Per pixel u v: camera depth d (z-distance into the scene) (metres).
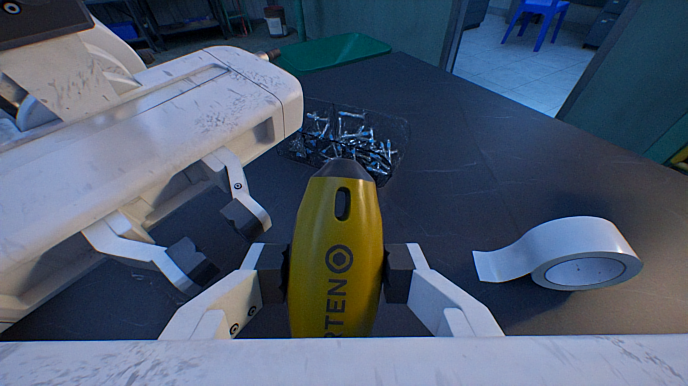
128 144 0.116
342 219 0.094
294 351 0.053
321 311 0.083
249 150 0.161
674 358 0.053
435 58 1.845
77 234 0.106
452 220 0.402
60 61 0.098
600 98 1.135
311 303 0.083
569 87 2.270
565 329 0.290
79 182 0.102
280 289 0.092
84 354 0.052
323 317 0.083
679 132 0.517
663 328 0.287
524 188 0.445
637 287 0.319
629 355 0.054
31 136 0.112
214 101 0.139
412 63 0.874
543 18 3.629
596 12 3.150
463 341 0.057
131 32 3.360
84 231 0.100
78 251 0.111
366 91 0.735
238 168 0.127
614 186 0.441
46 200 0.096
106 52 0.150
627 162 0.483
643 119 1.043
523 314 0.302
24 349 0.053
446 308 0.073
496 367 0.051
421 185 0.459
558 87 2.278
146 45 3.664
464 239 0.377
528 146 0.528
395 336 0.291
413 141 0.555
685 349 0.056
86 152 0.110
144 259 0.099
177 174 0.129
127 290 0.341
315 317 0.083
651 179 0.449
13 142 0.108
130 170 0.109
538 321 0.296
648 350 0.055
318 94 0.733
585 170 0.471
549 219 0.397
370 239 0.089
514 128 0.576
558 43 3.090
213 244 0.387
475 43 3.202
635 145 1.093
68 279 0.108
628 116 1.078
